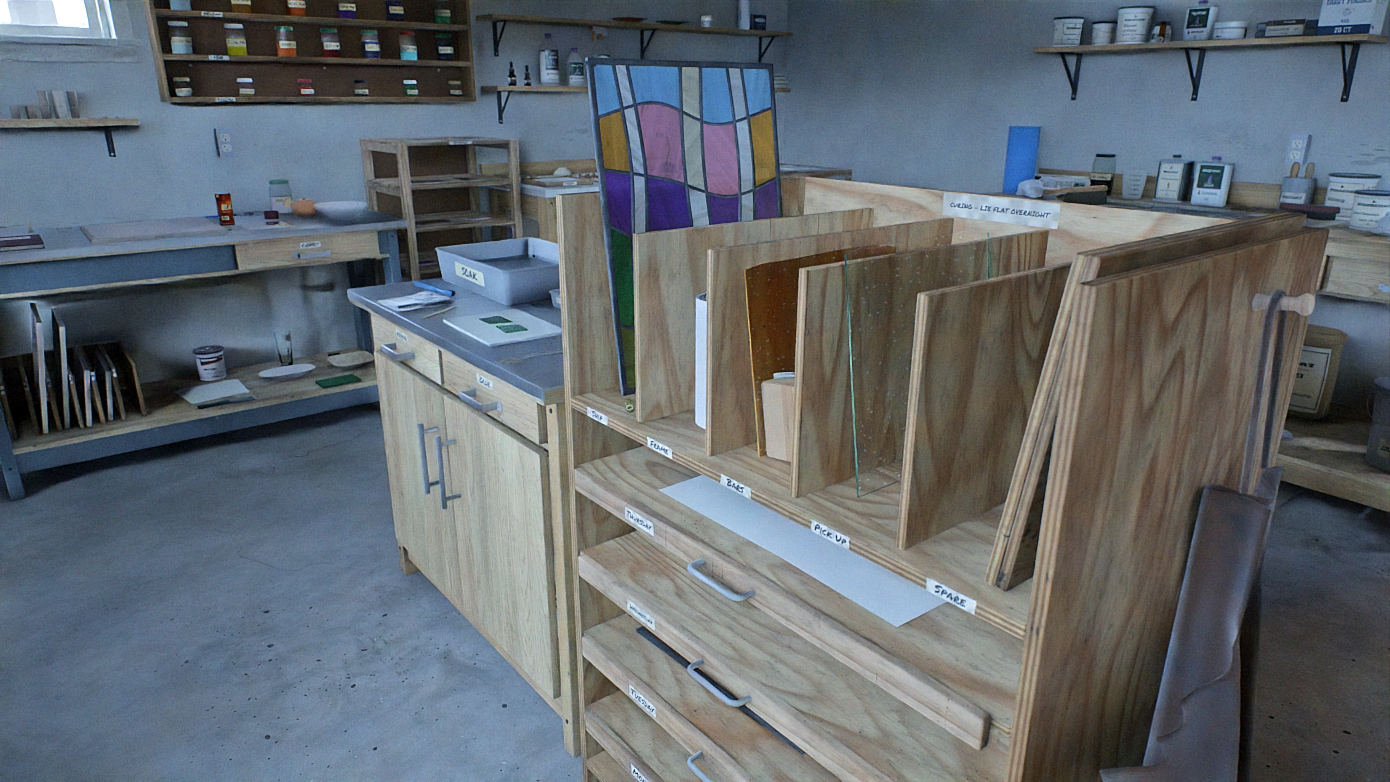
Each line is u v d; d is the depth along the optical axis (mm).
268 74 3496
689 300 1295
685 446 1213
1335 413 3182
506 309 1982
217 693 1938
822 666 1198
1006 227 1312
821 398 1037
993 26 4094
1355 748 1786
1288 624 2205
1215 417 924
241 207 3562
